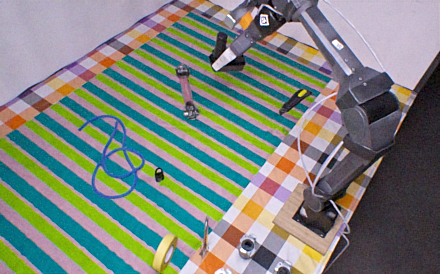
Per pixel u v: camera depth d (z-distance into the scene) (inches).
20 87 46.15
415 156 89.14
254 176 40.86
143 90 48.35
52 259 33.69
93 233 35.47
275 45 56.49
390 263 71.72
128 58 52.23
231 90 49.47
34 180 38.75
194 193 38.98
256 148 43.41
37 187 38.25
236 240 35.99
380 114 23.97
